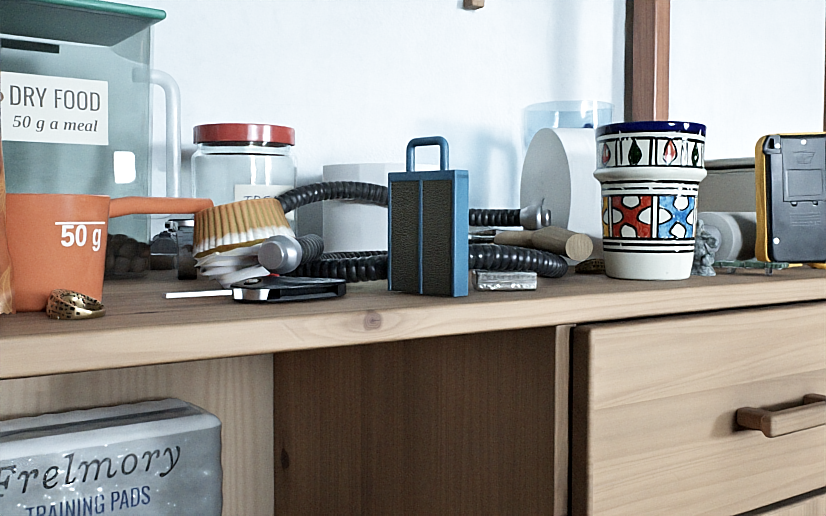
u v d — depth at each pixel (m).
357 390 0.721
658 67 1.127
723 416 0.576
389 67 0.958
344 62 0.926
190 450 0.695
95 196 0.424
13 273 0.401
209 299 0.473
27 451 0.625
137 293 0.507
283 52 0.885
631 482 0.526
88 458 0.648
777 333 0.607
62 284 0.414
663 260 0.608
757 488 0.601
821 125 1.449
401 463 0.664
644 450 0.532
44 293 0.410
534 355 0.529
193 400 0.822
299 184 0.901
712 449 0.570
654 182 0.603
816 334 0.635
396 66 0.963
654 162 0.600
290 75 0.890
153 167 0.813
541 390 0.525
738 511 0.589
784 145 0.734
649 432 0.534
